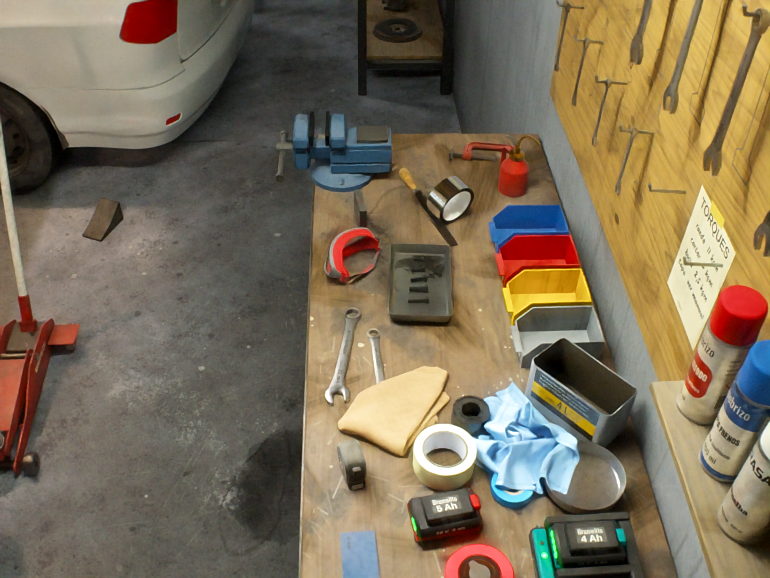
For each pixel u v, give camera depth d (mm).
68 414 2699
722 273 1128
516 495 1429
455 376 1660
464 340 1734
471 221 2034
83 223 3466
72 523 2389
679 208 1281
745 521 892
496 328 1761
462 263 1917
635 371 1568
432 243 1970
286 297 3133
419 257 1917
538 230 2004
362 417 1546
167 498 2466
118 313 3060
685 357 1268
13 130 3390
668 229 1331
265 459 2581
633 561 1287
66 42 3023
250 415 2711
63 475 2517
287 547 2351
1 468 2527
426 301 1797
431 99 4249
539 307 1702
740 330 932
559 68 2007
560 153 2112
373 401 1585
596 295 1823
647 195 1425
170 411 2718
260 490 2495
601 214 1702
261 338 2973
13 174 3524
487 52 3183
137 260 3287
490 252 1947
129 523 2397
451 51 4112
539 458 1494
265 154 3856
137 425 2672
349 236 1876
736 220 1080
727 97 1091
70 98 3211
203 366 2869
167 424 2677
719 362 973
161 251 3329
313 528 1399
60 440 2618
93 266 3258
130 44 3049
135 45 3061
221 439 2636
